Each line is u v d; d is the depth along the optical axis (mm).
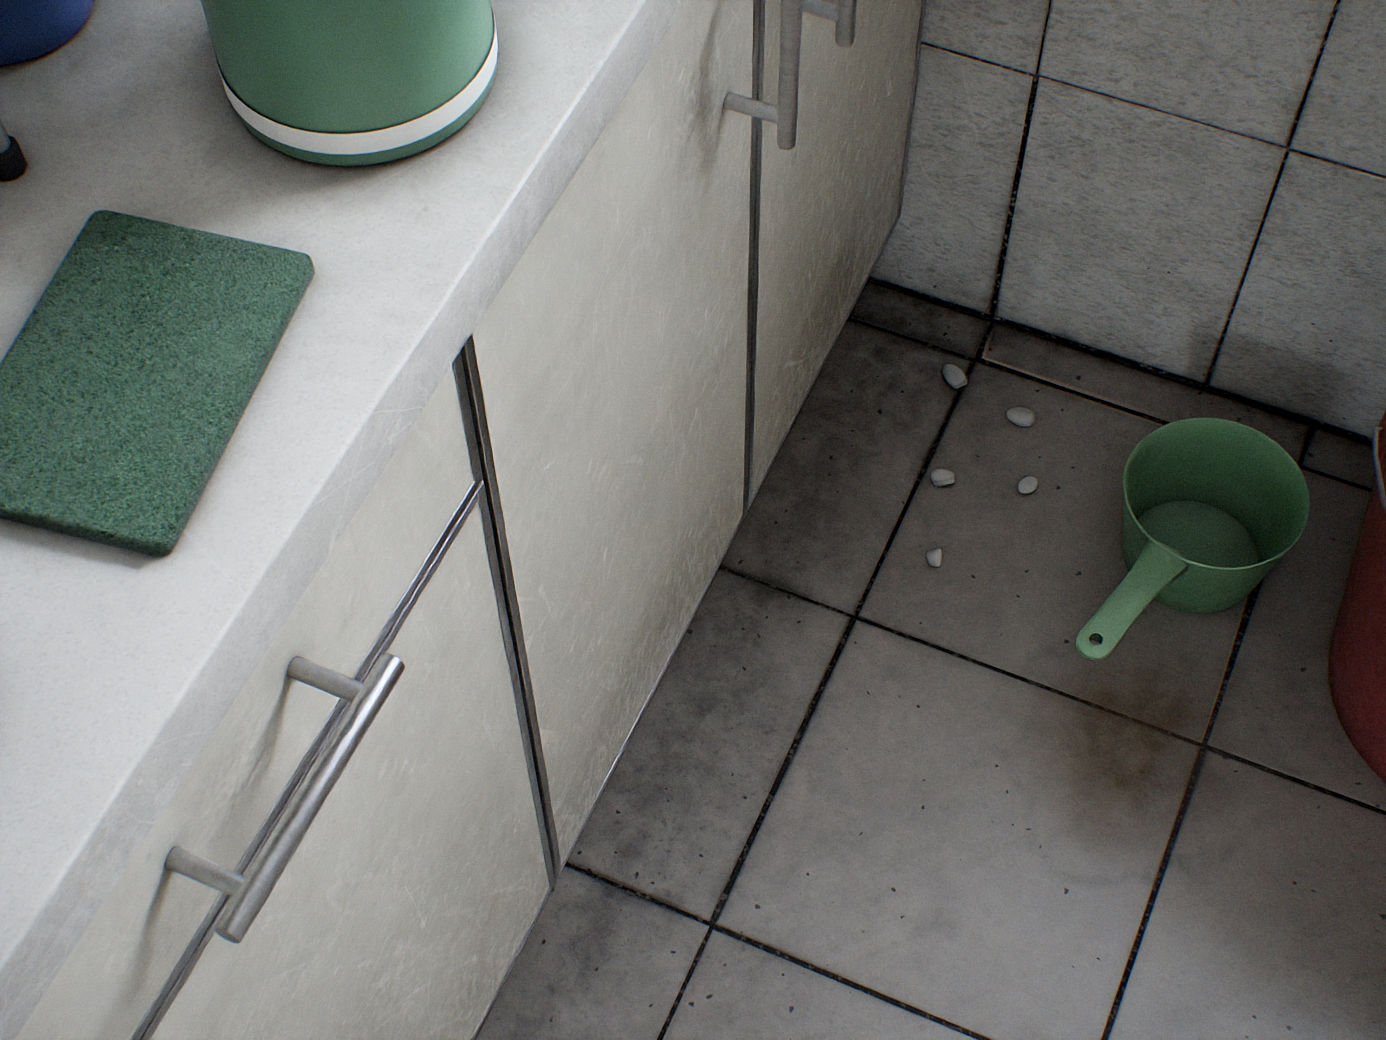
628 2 891
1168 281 1672
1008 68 1559
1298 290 1616
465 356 893
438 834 1105
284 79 795
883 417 1749
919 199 1721
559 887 1508
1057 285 1735
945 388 1766
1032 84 1562
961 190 1690
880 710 1587
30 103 862
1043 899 1495
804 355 1574
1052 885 1501
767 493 1706
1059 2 1484
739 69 1136
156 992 816
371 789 976
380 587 893
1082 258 1694
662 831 1532
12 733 691
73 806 675
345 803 948
